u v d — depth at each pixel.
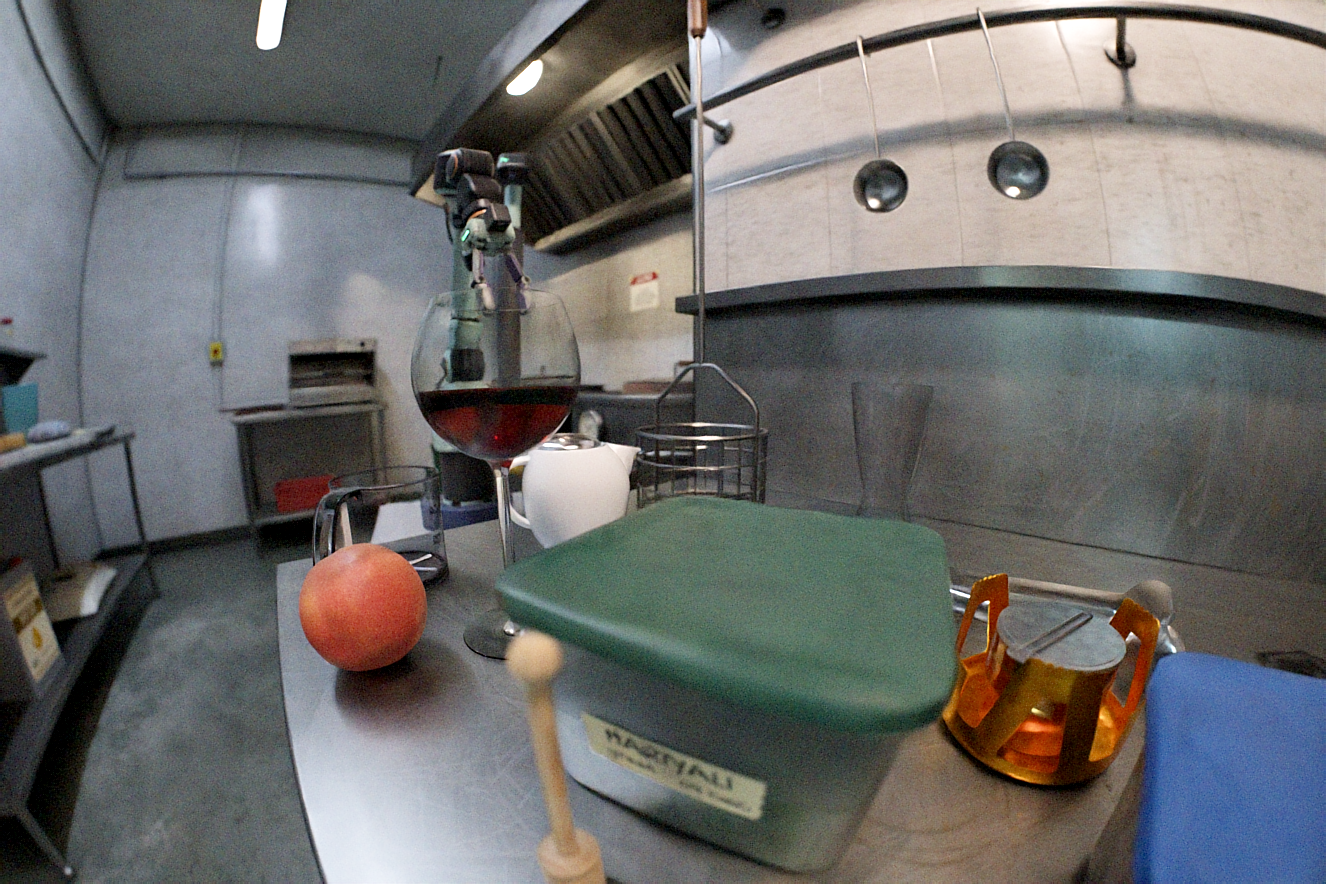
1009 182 0.378
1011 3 0.327
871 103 0.440
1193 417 0.295
